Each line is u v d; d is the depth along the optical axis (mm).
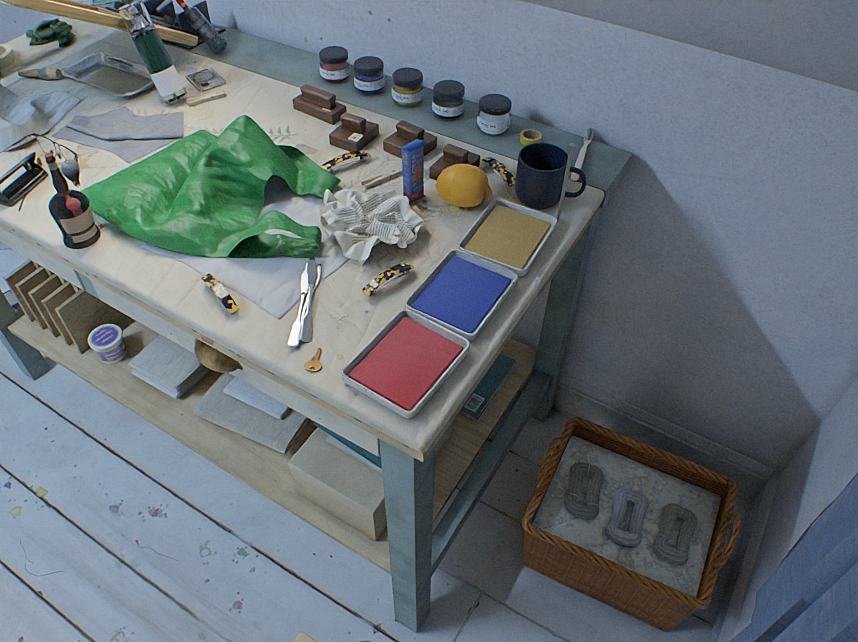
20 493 1751
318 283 1045
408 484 1019
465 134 1340
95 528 1690
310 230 1080
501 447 1624
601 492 1577
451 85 1349
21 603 1555
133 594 1578
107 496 1751
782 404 1528
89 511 1721
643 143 1303
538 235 1110
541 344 1708
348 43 1532
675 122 1240
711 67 1141
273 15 1596
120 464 1817
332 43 1557
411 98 1386
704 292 1450
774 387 1510
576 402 1899
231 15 1669
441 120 1374
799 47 997
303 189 1190
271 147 1184
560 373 1878
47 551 1644
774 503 1586
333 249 1098
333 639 1517
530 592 1594
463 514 1505
